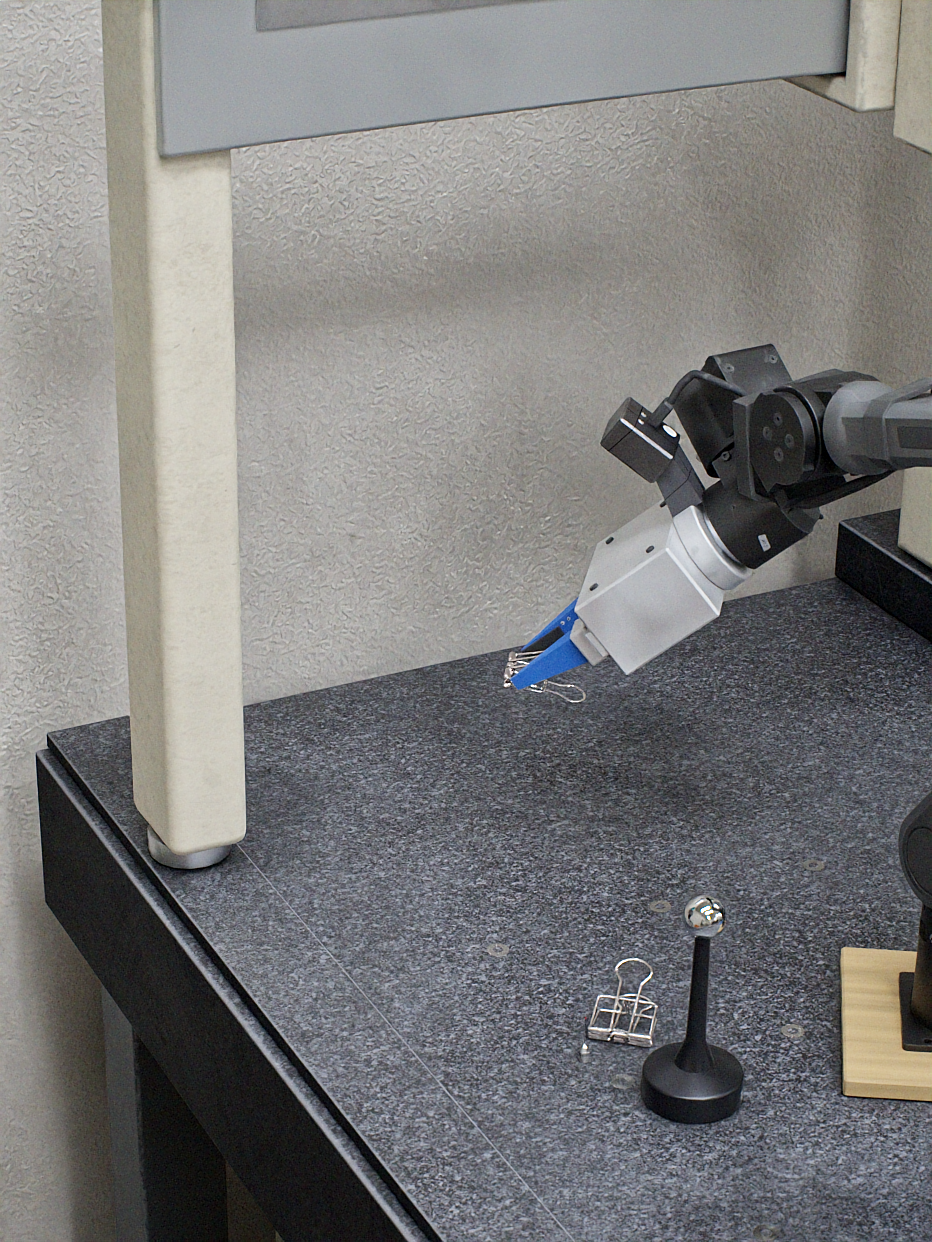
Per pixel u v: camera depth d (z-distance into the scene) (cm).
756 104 215.2
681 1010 170.0
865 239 225.4
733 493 170.5
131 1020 190.9
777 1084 162.9
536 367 216.8
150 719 178.2
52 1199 231.2
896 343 231.4
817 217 222.4
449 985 172.6
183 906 178.7
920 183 225.4
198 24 154.8
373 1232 155.1
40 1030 223.2
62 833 197.3
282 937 175.3
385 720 203.7
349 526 215.6
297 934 175.6
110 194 165.3
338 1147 157.9
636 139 211.9
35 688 209.6
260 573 213.9
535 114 207.1
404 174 204.5
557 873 184.5
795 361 227.6
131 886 184.4
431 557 220.2
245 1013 169.9
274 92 158.6
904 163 223.8
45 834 201.6
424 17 160.7
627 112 210.5
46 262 195.2
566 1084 163.1
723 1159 156.5
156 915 180.6
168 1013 182.5
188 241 161.5
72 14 188.0
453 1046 166.7
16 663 207.9
